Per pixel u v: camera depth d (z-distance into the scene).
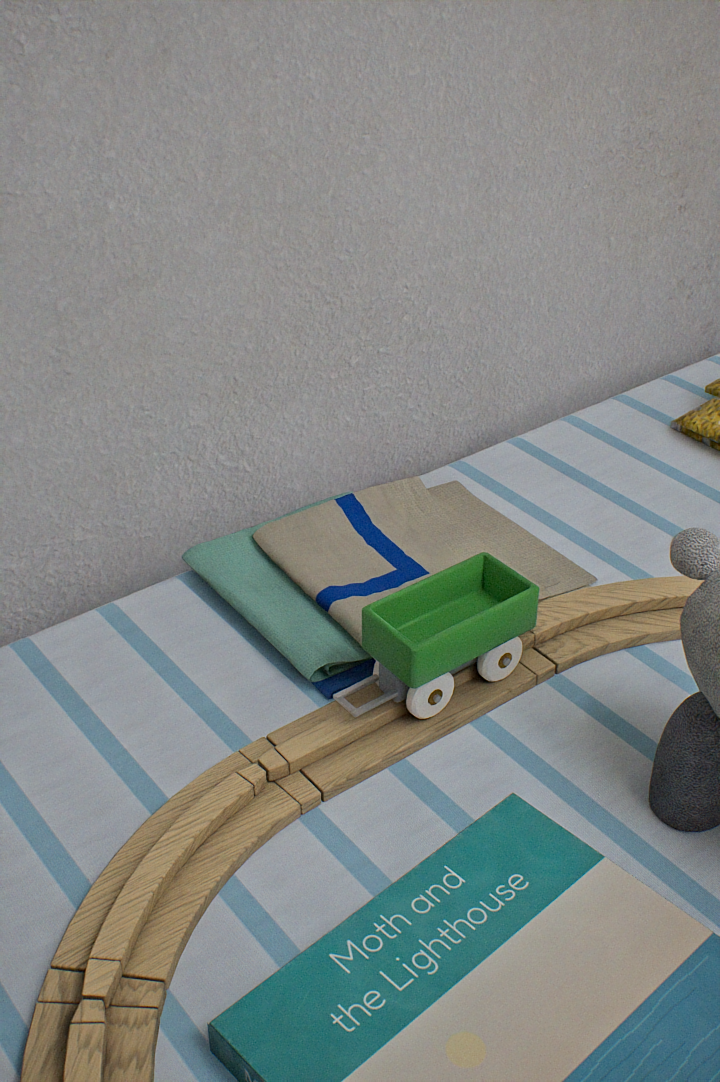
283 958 0.492
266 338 0.751
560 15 0.780
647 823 0.549
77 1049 0.441
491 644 0.590
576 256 0.888
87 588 0.752
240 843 0.531
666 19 0.838
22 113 0.601
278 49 0.670
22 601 0.728
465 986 0.461
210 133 0.668
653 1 0.824
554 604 0.669
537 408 0.936
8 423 0.671
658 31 0.839
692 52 0.868
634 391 0.890
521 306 0.876
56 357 0.671
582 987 0.460
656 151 0.891
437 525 0.731
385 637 0.573
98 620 0.673
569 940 0.478
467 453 0.910
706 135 0.916
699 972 0.465
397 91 0.730
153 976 0.477
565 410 0.958
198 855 0.526
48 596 0.737
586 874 0.504
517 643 0.611
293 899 0.516
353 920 0.486
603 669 0.636
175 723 0.605
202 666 0.641
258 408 0.772
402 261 0.790
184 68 0.642
